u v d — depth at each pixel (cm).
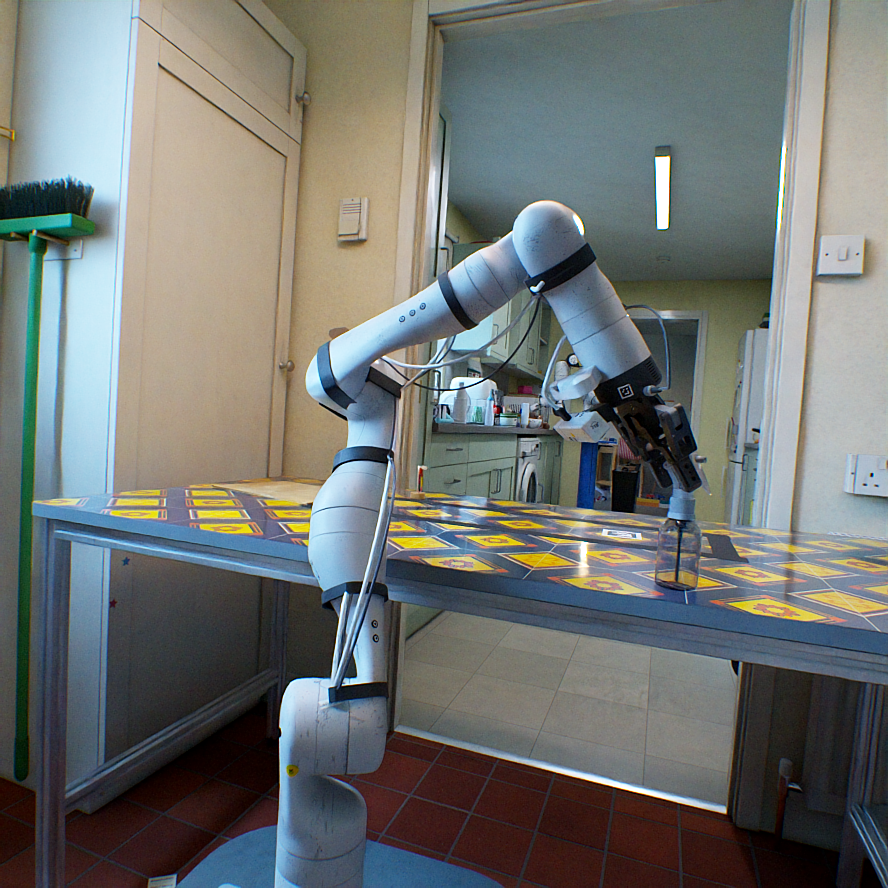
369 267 171.6
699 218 399.4
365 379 76.1
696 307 556.0
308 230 178.3
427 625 268.0
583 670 228.4
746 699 139.7
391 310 73.4
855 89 129.9
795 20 136.0
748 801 138.4
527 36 223.9
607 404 67.1
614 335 64.4
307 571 81.4
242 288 159.1
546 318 602.3
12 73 133.4
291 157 173.0
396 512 112.7
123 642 130.0
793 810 135.2
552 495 526.4
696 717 194.9
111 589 126.2
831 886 121.5
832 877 124.3
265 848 82.9
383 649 64.2
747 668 141.7
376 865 81.3
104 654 126.3
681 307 560.5
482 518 112.3
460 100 272.9
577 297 64.2
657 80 246.1
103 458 125.2
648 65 236.3
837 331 132.2
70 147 127.4
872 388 130.0
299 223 179.4
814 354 133.8
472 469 296.7
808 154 132.1
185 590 147.8
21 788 135.7
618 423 74.3
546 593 68.5
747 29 210.3
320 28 176.0
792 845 134.0
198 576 151.7
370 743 58.0
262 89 159.8
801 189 132.7
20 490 134.3
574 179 351.6
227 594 162.8
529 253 63.3
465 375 454.9
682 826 139.0
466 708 191.8
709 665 241.0
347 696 58.7
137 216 125.1
